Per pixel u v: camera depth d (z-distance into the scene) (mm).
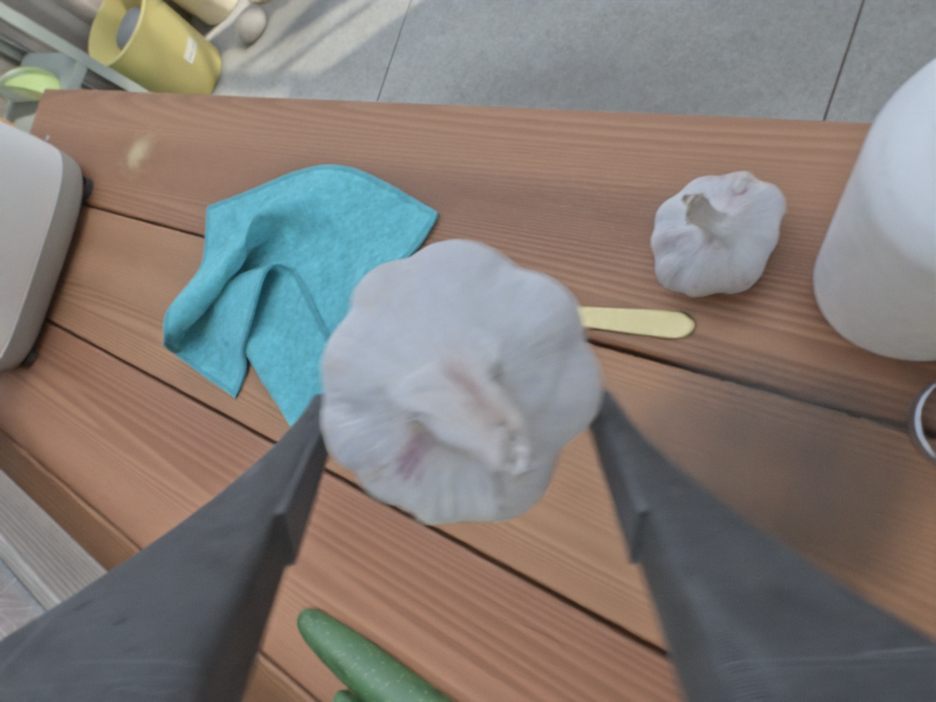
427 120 373
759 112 1020
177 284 482
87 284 557
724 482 252
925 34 913
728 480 251
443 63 1414
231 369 425
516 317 78
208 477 422
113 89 1900
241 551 69
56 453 534
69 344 555
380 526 339
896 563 218
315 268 399
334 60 1621
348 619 339
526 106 1270
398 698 290
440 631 308
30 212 529
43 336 584
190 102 520
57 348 566
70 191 559
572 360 84
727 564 66
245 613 65
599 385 89
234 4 1914
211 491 418
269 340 404
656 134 294
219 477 416
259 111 466
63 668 55
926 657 54
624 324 283
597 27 1213
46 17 1693
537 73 1270
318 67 1651
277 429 395
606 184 303
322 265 396
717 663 56
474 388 70
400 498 87
